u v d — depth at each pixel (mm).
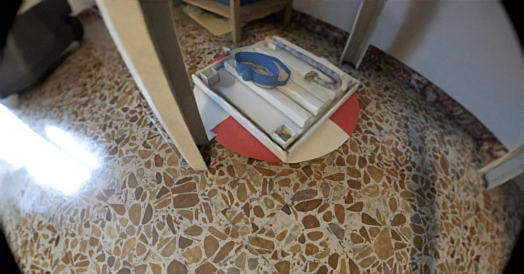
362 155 477
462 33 402
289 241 355
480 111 474
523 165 285
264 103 541
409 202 401
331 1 708
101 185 393
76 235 313
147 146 466
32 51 519
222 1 758
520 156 298
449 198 401
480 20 329
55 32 629
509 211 352
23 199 327
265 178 433
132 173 420
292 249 346
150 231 348
